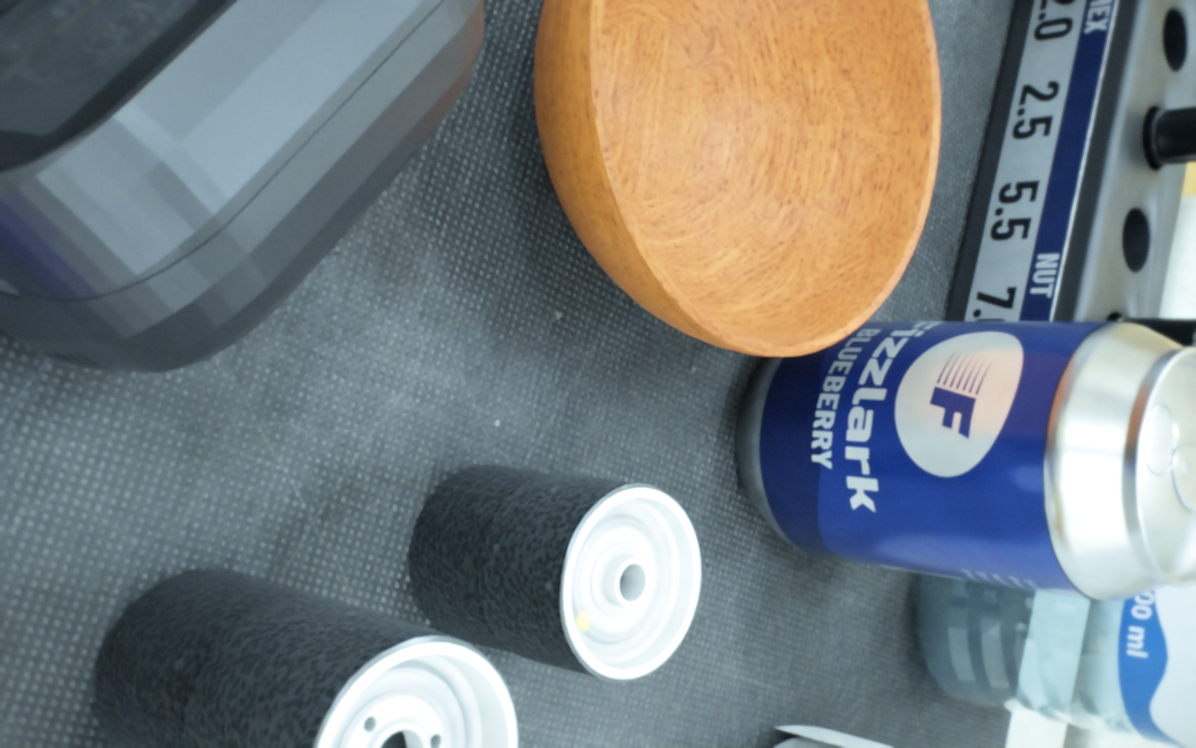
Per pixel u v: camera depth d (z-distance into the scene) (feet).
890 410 1.070
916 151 1.114
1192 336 1.296
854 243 1.112
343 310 0.929
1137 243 1.440
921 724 1.436
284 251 0.637
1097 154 1.373
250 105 0.601
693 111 1.126
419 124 0.698
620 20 1.063
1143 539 0.948
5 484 0.778
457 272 0.996
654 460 1.145
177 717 0.736
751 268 1.104
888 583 1.386
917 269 1.405
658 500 0.904
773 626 1.261
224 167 0.594
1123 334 1.005
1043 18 1.476
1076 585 1.003
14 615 0.783
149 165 0.572
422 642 0.679
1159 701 1.223
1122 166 1.374
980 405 1.015
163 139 0.574
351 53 0.637
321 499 0.922
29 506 0.787
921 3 1.089
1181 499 1.007
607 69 1.057
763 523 1.246
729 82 1.138
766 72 1.142
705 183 1.129
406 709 0.699
